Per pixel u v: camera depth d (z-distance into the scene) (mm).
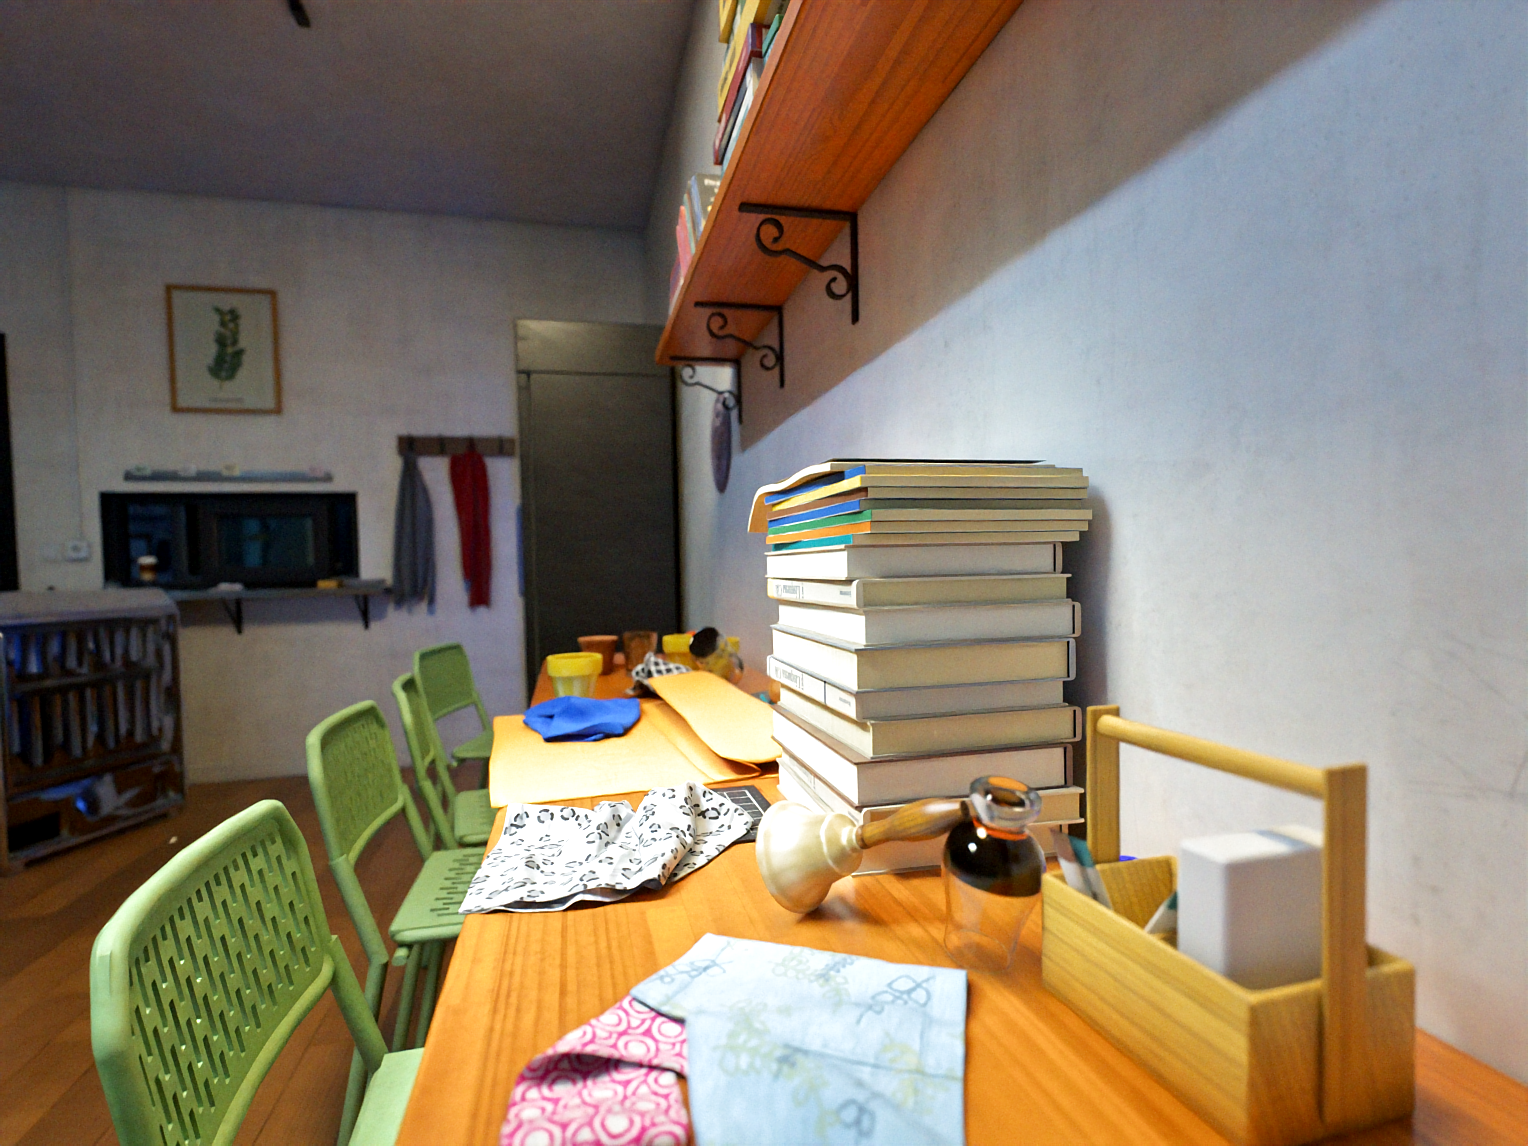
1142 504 637
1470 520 405
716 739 1041
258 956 795
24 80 2935
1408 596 436
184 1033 636
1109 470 675
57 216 3713
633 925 577
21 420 3704
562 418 3034
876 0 768
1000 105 825
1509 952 394
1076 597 724
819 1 767
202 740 3923
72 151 3427
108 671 3104
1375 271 449
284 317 3952
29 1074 1633
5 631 2734
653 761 1056
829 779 711
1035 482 653
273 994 809
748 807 842
